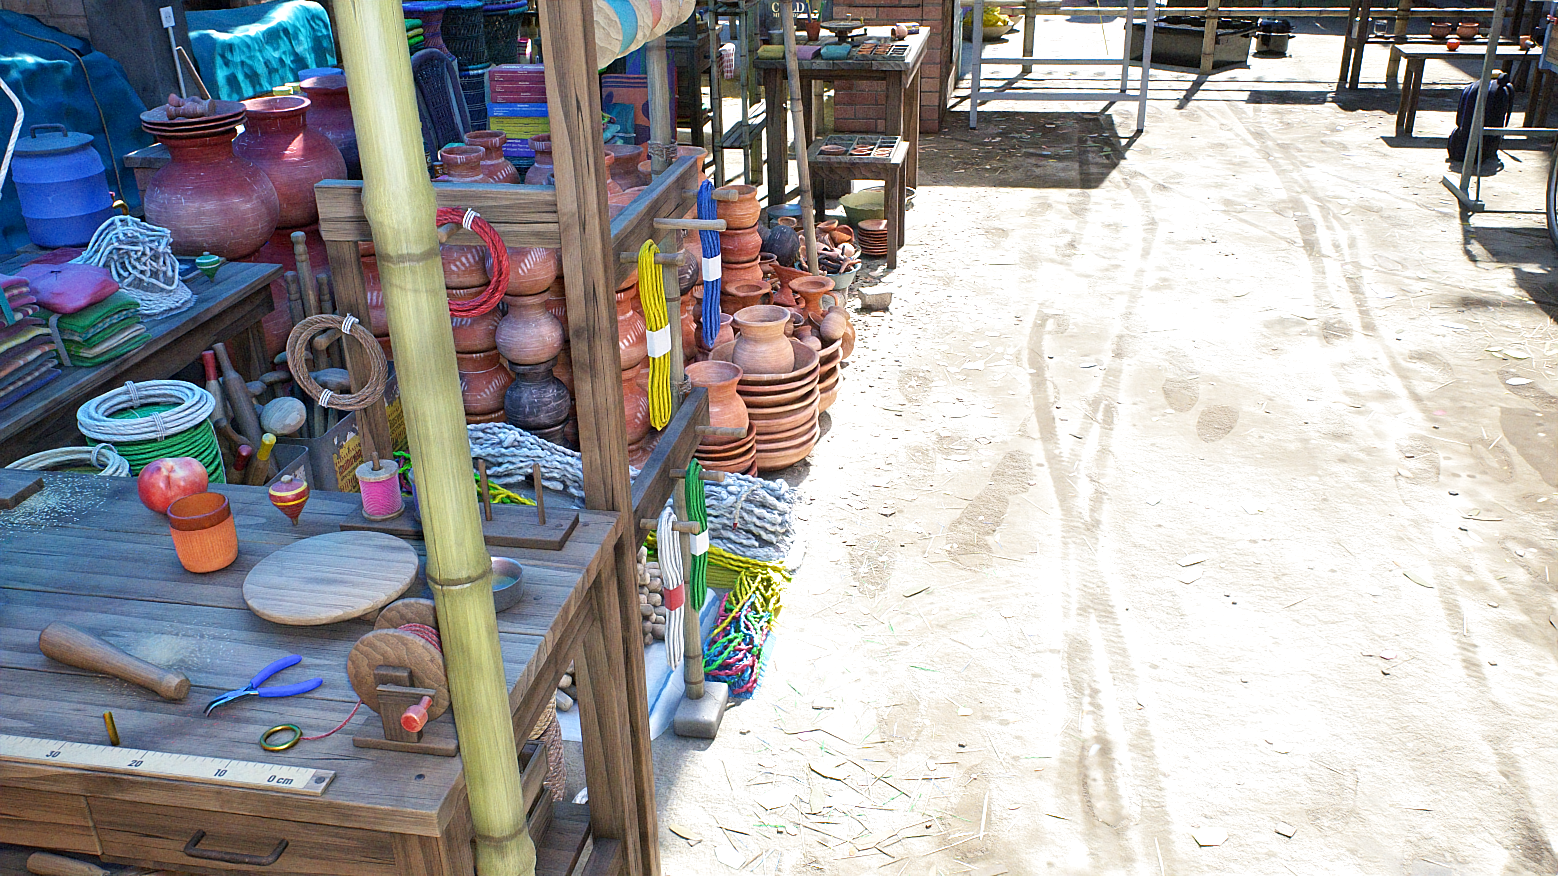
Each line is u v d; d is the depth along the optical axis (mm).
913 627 3073
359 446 3214
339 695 1530
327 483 3084
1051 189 6640
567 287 1795
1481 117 6136
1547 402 4155
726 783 2589
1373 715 2741
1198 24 10164
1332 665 2904
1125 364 4513
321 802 1367
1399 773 2575
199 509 1814
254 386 3119
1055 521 3521
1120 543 3412
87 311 2761
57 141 3480
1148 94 8826
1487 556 3311
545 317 3472
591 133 1700
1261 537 3422
